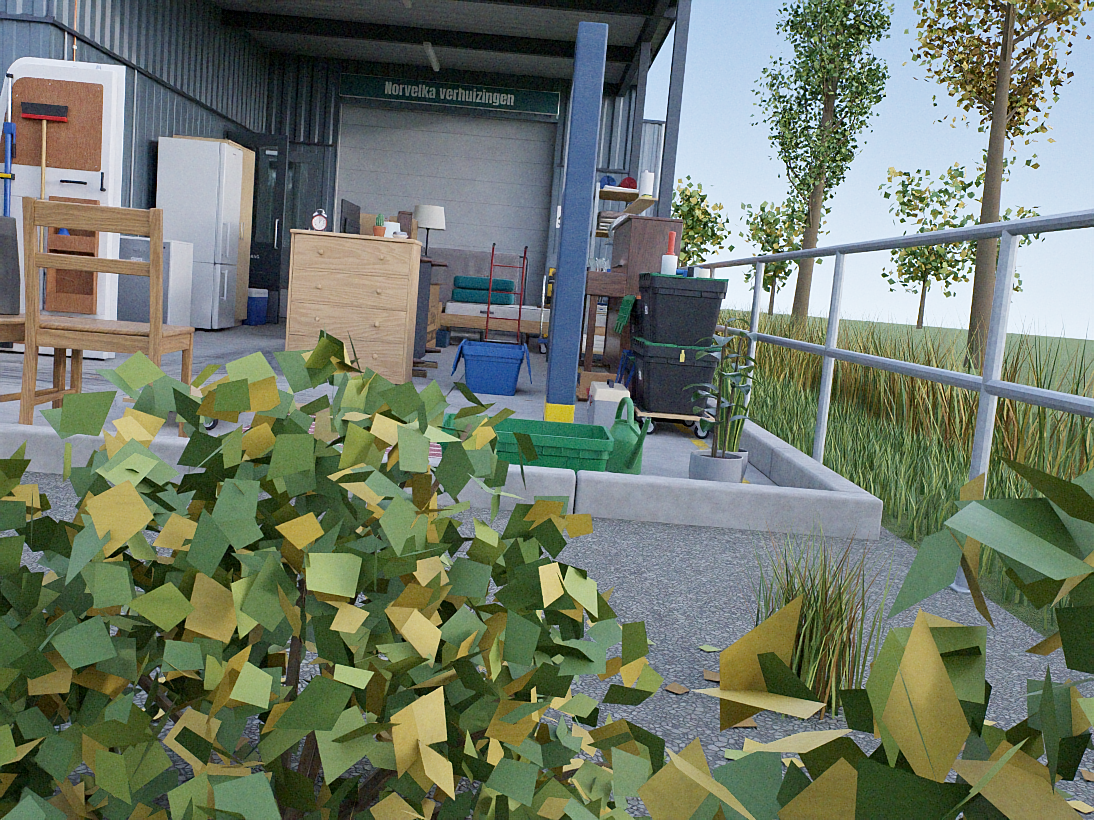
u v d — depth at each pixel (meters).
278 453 0.963
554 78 14.283
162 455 3.293
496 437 1.290
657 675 1.167
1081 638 0.490
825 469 3.885
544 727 1.301
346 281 6.712
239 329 11.197
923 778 0.348
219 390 0.984
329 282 6.712
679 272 5.506
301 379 1.217
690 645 2.165
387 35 12.105
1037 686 0.610
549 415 4.395
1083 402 2.274
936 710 0.395
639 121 11.215
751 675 0.460
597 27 4.218
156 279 3.441
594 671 0.989
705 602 2.485
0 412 4.387
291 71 14.263
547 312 11.900
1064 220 2.416
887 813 0.366
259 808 0.784
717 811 0.436
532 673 1.140
